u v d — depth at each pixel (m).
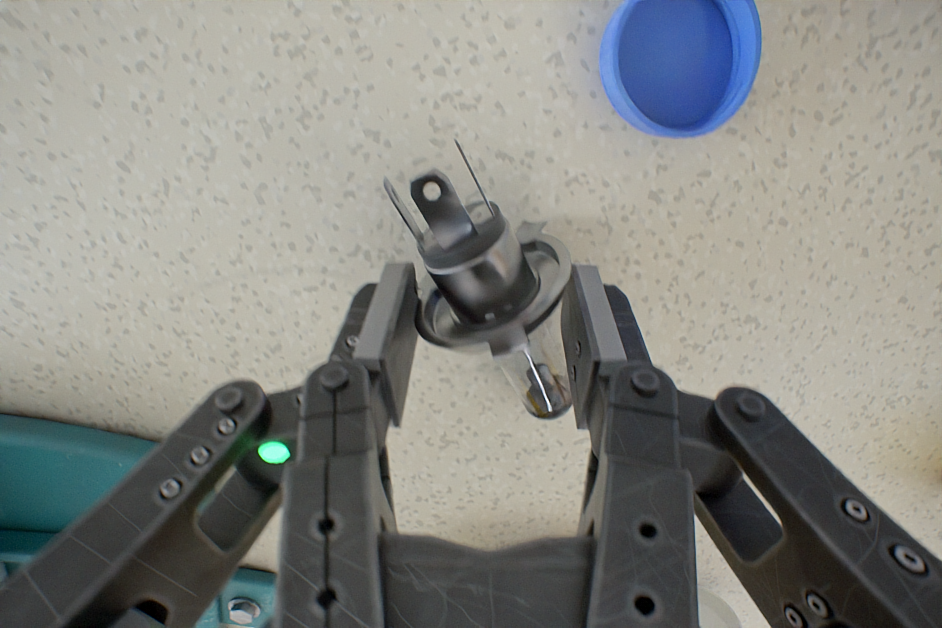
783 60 0.109
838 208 0.126
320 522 0.052
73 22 0.100
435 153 0.117
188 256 0.126
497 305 0.101
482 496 0.167
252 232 0.124
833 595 0.052
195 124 0.111
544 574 0.052
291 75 0.107
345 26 0.103
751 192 0.124
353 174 0.119
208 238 0.124
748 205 0.125
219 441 0.067
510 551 0.055
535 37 0.106
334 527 0.054
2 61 0.103
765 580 0.063
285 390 0.082
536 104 0.113
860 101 0.114
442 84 0.110
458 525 0.174
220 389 0.075
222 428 0.068
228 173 0.117
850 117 0.115
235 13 0.101
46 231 0.120
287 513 0.052
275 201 0.121
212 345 0.138
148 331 0.135
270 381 0.144
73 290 0.128
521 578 0.052
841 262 0.134
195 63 0.105
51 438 0.138
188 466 0.063
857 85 0.112
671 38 0.105
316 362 0.142
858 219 0.128
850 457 0.171
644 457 0.064
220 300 0.132
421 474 0.162
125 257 0.125
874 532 0.053
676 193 0.124
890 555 0.050
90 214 0.119
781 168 0.121
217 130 0.112
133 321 0.133
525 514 0.172
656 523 0.051
